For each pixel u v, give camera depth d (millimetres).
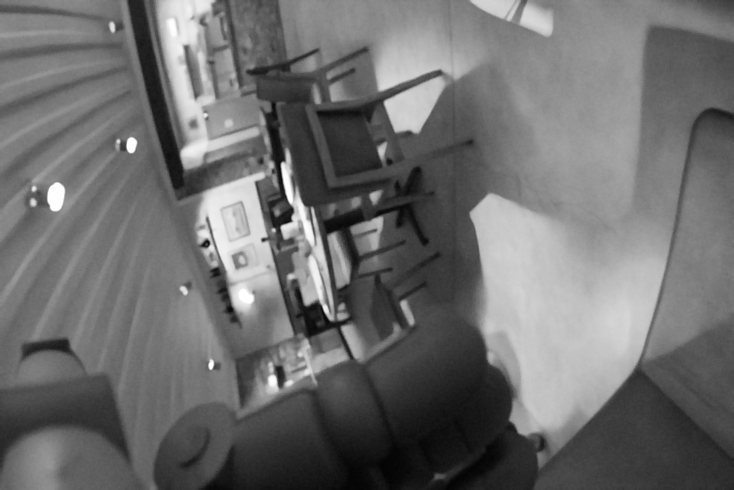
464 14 1338
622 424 443
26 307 1525
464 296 1986
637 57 707
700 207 338
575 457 450
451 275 2083
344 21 2683
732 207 288
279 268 7190
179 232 5982
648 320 852
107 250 2954
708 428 346
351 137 1532
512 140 1296
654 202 771
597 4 768
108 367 2376
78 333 2072
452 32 1454
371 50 2345
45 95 2084
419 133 2022
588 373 1144
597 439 450
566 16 885
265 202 6547
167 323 4201
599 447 440
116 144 3494
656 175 747
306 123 1447
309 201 1352
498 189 1462
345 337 7059
